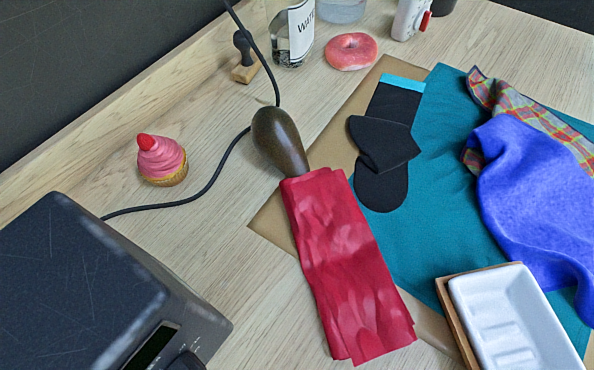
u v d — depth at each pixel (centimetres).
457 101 49.9
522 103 46.5
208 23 52.3
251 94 51.7
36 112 38.3
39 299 16.0
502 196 39.7
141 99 45.2
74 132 39.8
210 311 23.8
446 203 41.2
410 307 35.1
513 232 38.7
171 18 46.4
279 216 40.9
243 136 47.5
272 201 42.0
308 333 34.1
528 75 52.5
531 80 51.9
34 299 16.0
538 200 40.2
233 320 34.9
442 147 45.6
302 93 51.6
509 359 30.1
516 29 58.4
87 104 42.9
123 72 44.7
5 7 31.2
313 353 33.1
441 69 53.5
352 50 52.4
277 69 54.5
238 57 56.3
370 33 58.8
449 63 54.3
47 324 15.4
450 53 55.6
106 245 17.4
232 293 36.3
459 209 40.8
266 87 52.5
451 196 41.7
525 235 38.6
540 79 52.0
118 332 15.2
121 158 46.0
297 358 33.0
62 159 40.4
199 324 22.0
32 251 17.3
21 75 35.2
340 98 50.9
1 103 35.0
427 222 40.0
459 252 38.0
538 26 58.7
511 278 32.6
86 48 39.2
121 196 42.9
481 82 49.7
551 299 35.2
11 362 14.7
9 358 14.8
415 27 54.9
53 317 15.6
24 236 17.7
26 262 17.0
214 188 43.2
